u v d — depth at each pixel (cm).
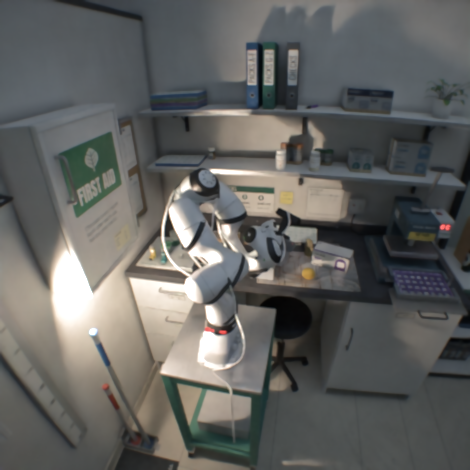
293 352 212.2
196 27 139.6
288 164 158.5
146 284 156.3
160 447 155.4
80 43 102.3
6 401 82.7
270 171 149.1
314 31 131.1
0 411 80.5
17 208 83.4
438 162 150.4
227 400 149.6
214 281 96.6
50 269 94.7
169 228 191.5
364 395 178.9
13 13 74.1
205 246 99.2
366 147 155.1
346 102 129.6
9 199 54.4
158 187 186.2
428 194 127.0
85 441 122.7
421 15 118.1
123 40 129.1
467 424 155.6
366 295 132.8
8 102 77.3
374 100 126.5
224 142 169.5
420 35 122.3
